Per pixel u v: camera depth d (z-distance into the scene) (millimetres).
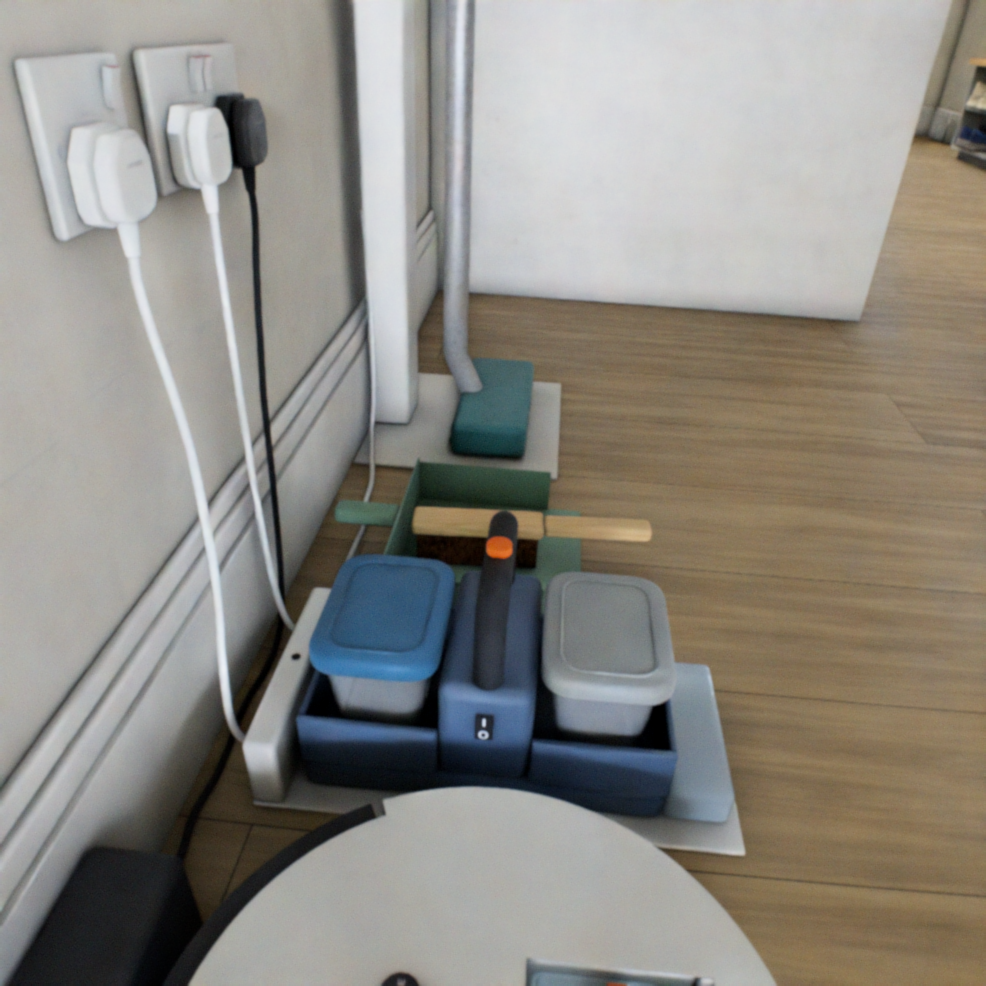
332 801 576
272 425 733
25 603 398
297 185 762
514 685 524
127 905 407
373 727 545
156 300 508
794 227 1509
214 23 552
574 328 1479
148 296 497
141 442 504
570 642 547
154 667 519
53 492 415
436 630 552
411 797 492
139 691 503
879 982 482
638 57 1377
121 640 483
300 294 800
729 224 1517
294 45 717
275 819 565
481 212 1547
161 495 538
